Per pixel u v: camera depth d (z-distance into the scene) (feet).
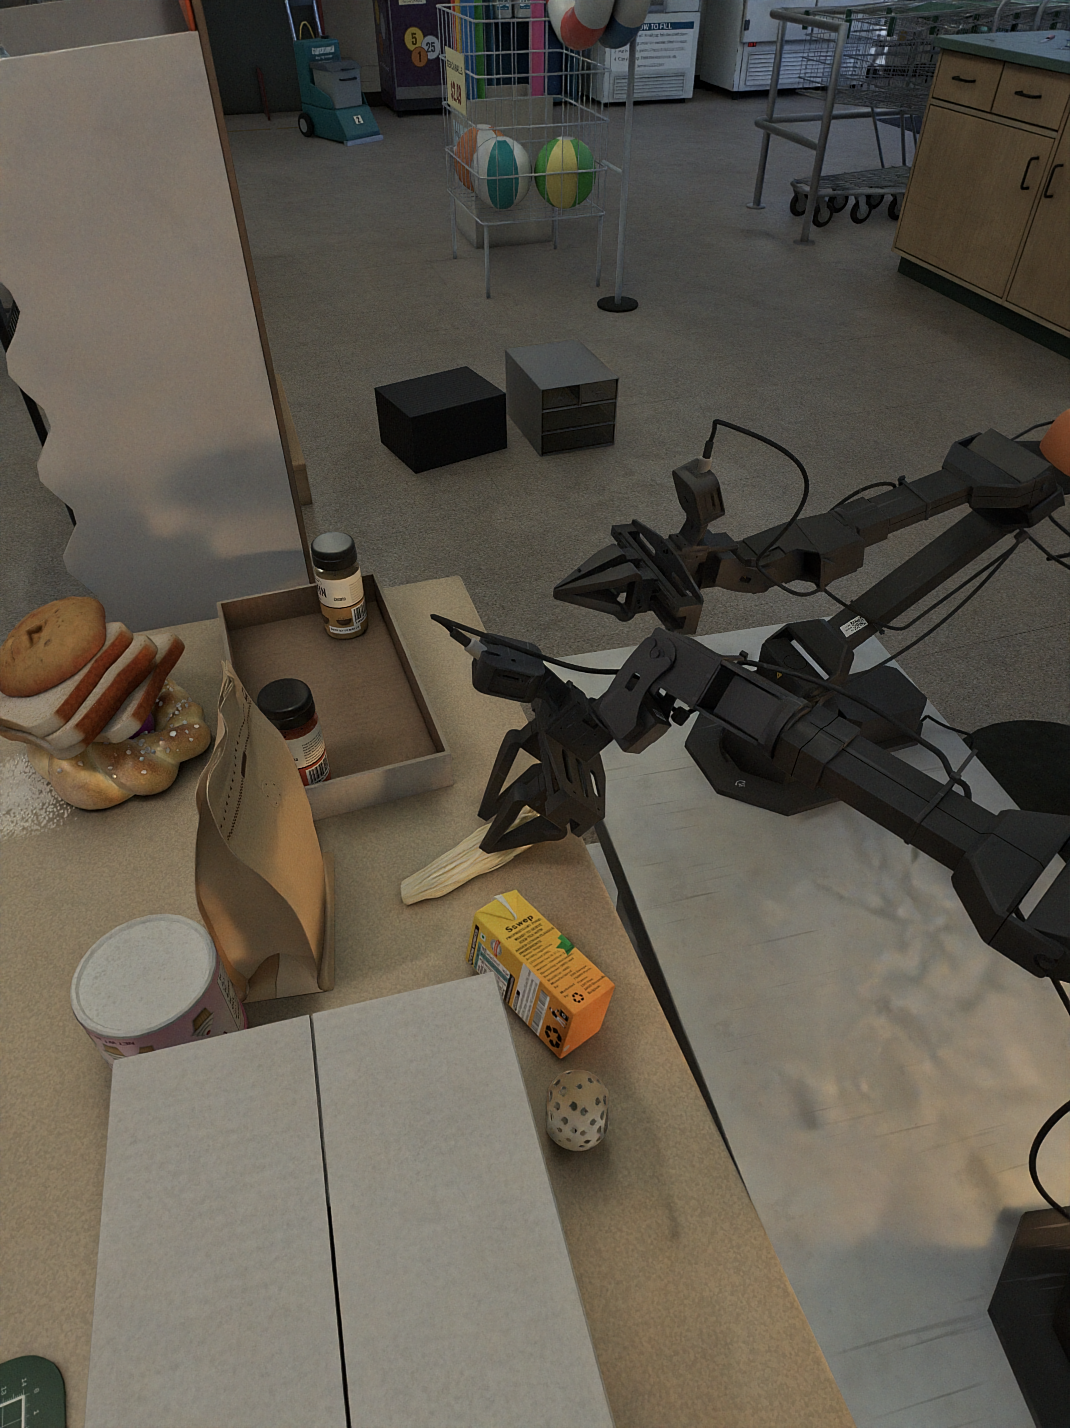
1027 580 7.852
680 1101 1.973
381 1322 1.328
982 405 10.487
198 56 2.651
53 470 3.278
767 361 11.446
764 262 14.438
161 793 2.639
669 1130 1.927
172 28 3.871
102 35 3.816
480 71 14.267
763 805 3.451
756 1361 1.626
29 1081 2.005
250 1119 1.546
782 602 7.608
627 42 10.535
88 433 3.233
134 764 2.522
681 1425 1.559
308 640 3.152
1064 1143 2.543
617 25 10.268
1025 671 6.944
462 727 2.847
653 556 2.903
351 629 3.122
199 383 3.240
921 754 3.679
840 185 15.654
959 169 12.321
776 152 20.351
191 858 2.463
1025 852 1.719
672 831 3.378
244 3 22.221
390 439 9.494
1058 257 11.151
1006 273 11.941
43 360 3.038
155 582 3.684
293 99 23.771
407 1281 1.367
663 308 12.870
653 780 3.571
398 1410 1.251
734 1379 1.607
